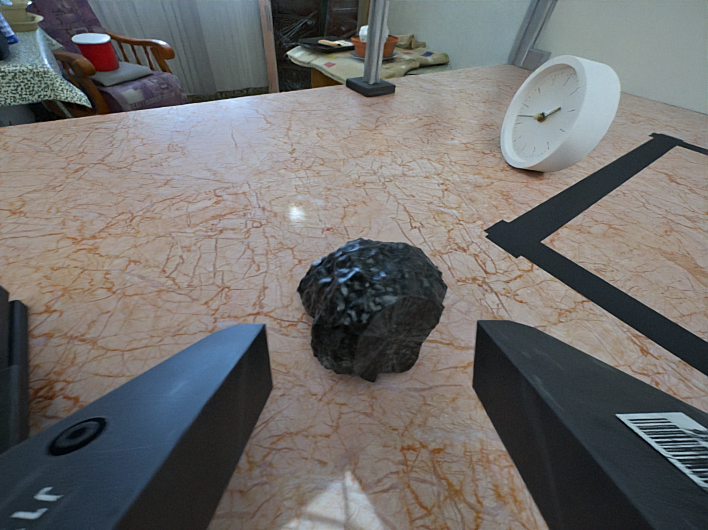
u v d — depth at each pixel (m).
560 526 0.053
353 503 0.108
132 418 0.056
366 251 0.136
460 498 0.111
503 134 0.330
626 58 0.581
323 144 0.317
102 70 1.609
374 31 0.408
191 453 0.054
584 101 0.238
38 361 0.134
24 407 0.102
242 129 0.327
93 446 0.050
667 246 0.237
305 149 0.305
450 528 0.105
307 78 2.700
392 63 1.801
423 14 2.189
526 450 0.064
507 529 0.106
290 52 1.949
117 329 0.148
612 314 0.181
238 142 0.304
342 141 0.327
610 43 0.590
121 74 1.637
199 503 0.056
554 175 0.310
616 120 0.464
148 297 0.163
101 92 1.573
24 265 0.171
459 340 0.160
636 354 0.163
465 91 0.512
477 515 0.108
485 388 0.086
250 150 0.294
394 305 0.116
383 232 0.220
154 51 1.775
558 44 0.654
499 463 0.121
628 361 0.159
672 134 0.437
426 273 0.133
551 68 0.276
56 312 0.152
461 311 0.174
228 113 0.356
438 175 0.290
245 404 0.078
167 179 0.246
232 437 0.070
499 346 0.076
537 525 0.108
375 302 0.116
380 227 0.224
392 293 0.117
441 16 2.094
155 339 0.146
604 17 0.583
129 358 0.138
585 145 0.259
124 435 0.052
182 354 0.078
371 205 0.243
